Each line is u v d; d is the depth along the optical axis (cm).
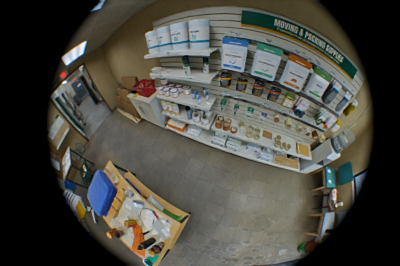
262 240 72.4
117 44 115.9
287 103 85.1
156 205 89.1
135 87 138.7
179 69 121.4
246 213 111.4
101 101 333.1
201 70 115.2
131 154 172.9
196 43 72.7
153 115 179.3
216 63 105.3
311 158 107.7
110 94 238.8
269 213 104.7
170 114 171.2
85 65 104.1
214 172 160.6
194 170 162.5
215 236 87.9
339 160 85.6
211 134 188.2
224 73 98.1
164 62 128.9
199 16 65.5
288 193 121.1
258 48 62.7
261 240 72.9
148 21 76.3
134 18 69.9
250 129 144.2
